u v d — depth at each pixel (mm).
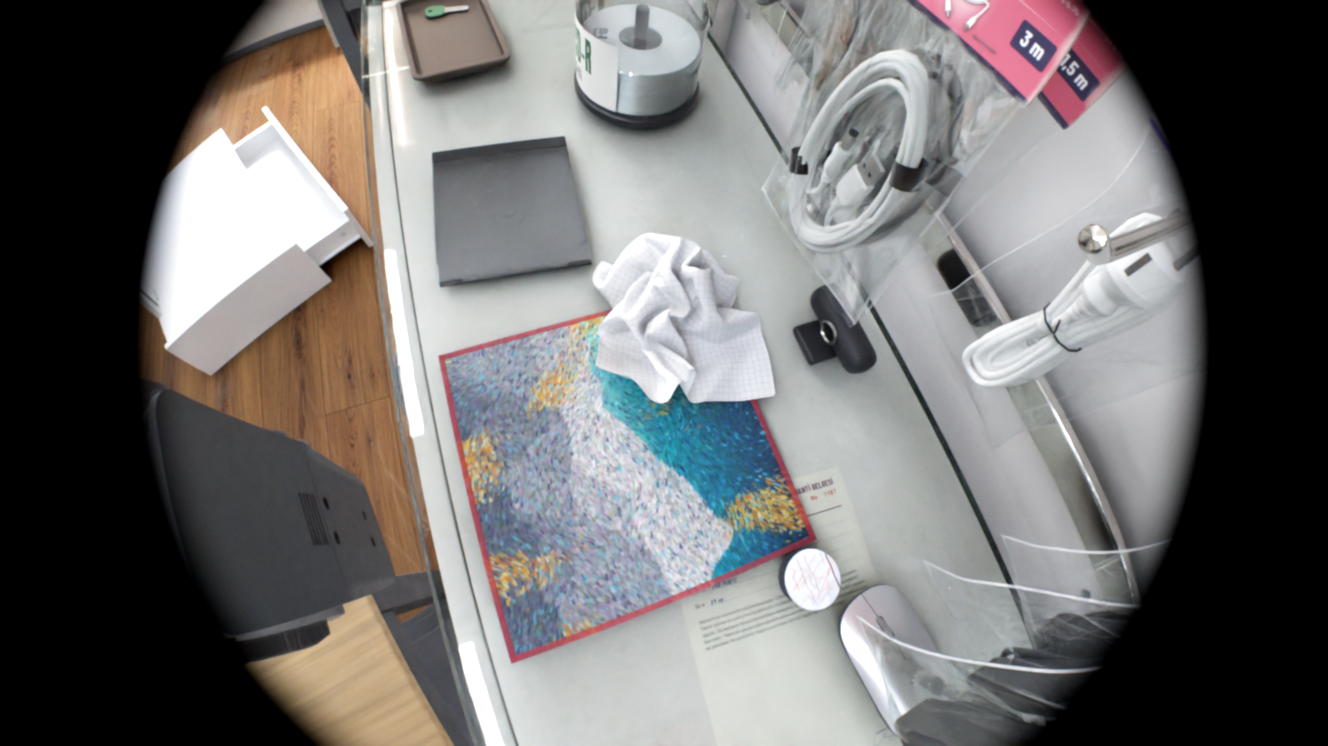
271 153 1483
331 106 1677
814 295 383
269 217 1223
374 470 1203
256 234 1197
